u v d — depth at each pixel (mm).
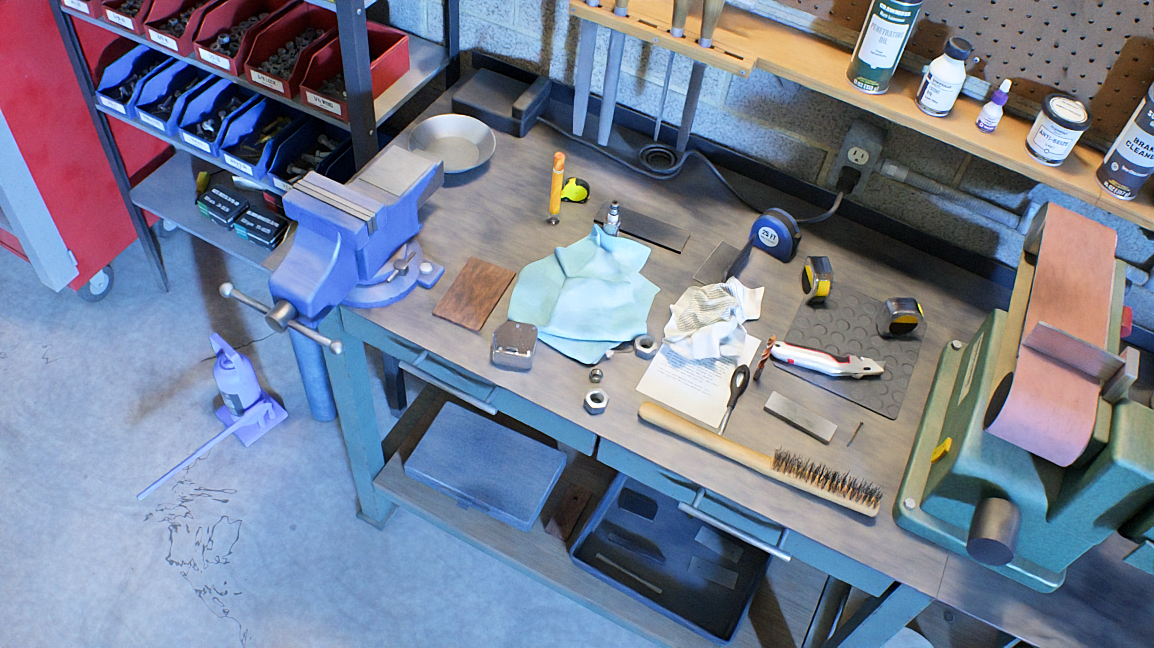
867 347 1305
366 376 1608
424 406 1999
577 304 1282
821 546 1196
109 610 1818
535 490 1820
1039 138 1136
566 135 1547
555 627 1903
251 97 1807
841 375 1257
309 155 1762
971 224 1389
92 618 1802
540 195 1453
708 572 1781
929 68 1166
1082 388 943
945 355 1277
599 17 1281
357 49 1352
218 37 1568
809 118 1404
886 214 1458
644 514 1847
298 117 1779
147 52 1931
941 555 1101
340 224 1120
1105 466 898
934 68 1154
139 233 2211
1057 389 939
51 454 2037
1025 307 1122
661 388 1230
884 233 1468
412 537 2005
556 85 1591
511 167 1490
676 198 1478
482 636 1875
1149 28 1026
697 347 1250
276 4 1646
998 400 969
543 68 1599
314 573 1927
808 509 1129
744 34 1277
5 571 1841
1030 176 1159
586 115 1597
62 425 2091
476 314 1275
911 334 1319
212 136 1806
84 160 2010
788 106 1407
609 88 1385
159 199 2113
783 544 1195
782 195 1509
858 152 1344
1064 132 1105
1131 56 1061
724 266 1382
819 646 1722
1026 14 1096
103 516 1954
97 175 2069
